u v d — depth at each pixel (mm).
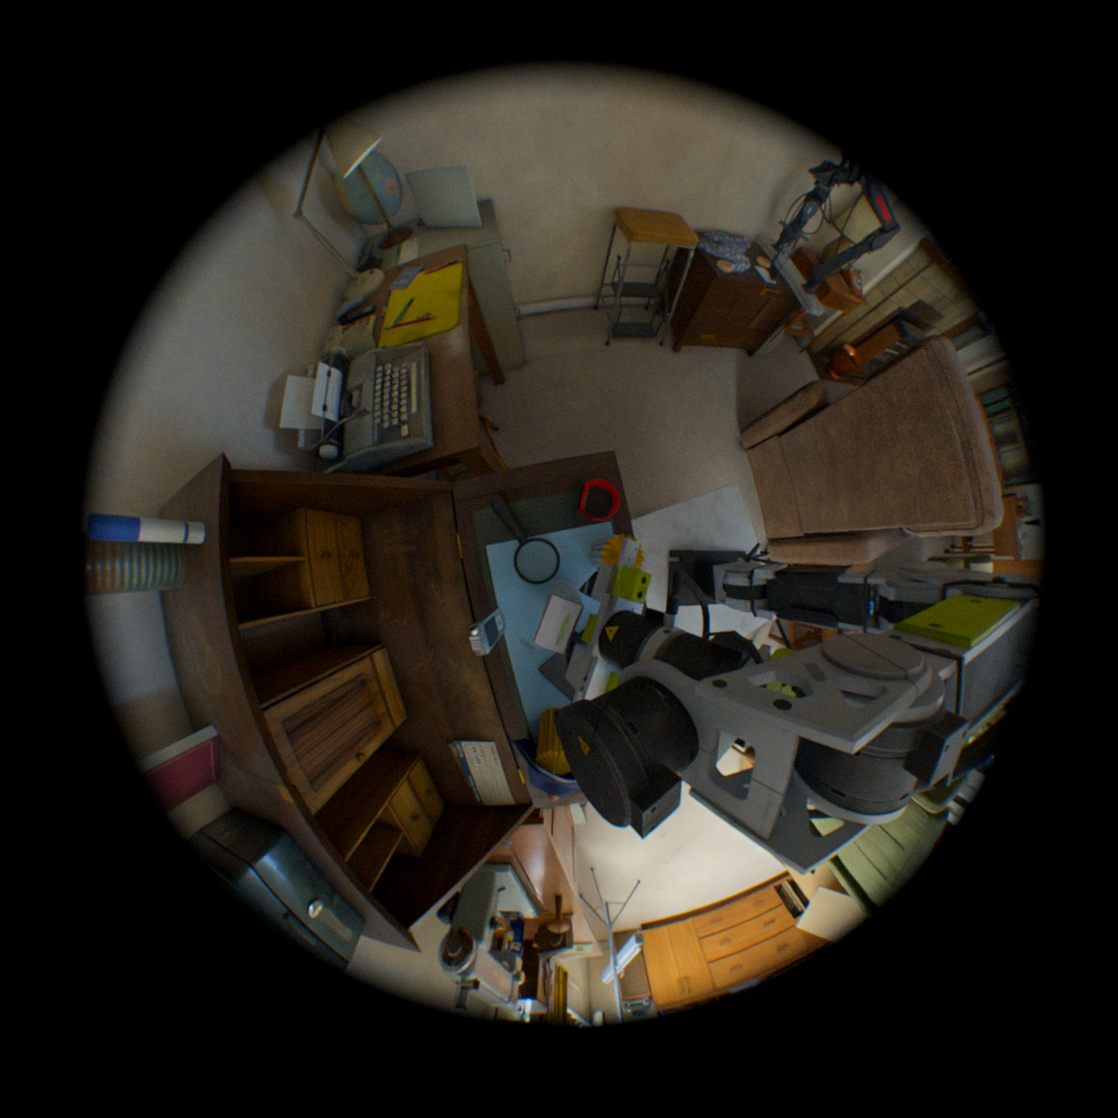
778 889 928
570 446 1187
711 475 1181
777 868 1031
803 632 1143
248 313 218
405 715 389
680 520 482
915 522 355
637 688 104
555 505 416
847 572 184
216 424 211
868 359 943
